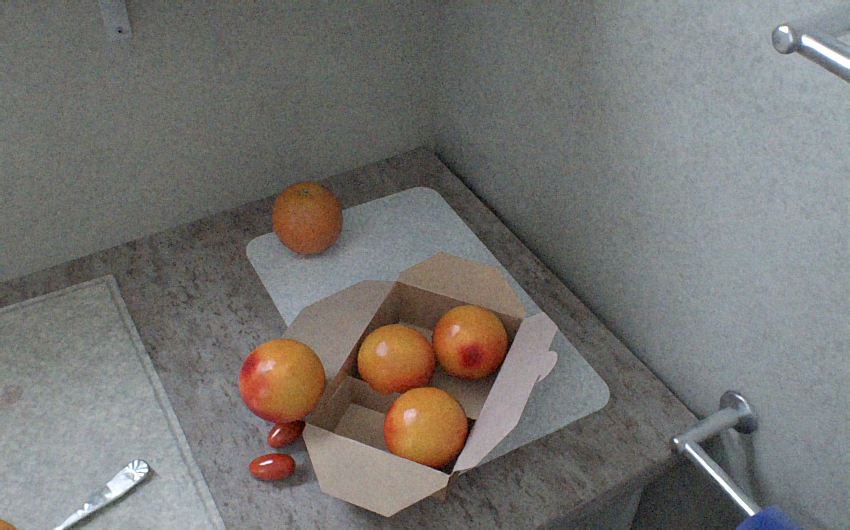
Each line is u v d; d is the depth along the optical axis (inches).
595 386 34.56
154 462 31.64
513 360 32.14
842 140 24.25
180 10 34.92
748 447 32.49
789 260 27.51
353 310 34.94
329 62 40.14
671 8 28.22
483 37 38.85
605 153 33.95
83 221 38.65
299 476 31.43
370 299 35.18
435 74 43.88
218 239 40.77
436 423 29.17
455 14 40.30
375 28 40.29
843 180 24.68
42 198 36.92
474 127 42.42
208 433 32.73
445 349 33.07
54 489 30.75
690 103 28.95
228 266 39.43
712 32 27.04
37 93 34.02
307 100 40.83
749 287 29.51
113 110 36.10
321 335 34.25
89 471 31.31
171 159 39.01
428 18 41.50
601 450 32.50
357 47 40.43
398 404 29.97
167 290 38.24
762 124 26.56
